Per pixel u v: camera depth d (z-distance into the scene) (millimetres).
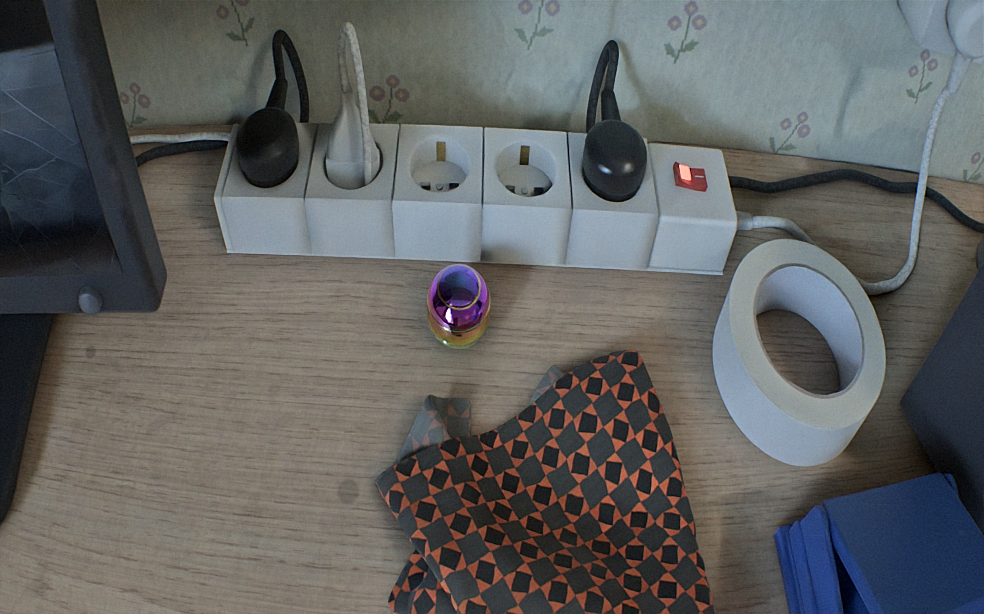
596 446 407
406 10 486
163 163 526
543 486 405
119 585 369
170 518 391
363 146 438
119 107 273
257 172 447
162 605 365
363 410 430
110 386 431
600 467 403
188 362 442
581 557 372
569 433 413
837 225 513
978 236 516
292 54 501
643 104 531
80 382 431
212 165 525
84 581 367
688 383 444
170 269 477
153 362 441
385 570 383
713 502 405
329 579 380
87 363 438
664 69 509
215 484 403
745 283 436
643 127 545
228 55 509
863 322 424
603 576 362
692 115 535
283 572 380
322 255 484
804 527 364
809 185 529
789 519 399
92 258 299
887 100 507
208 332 453
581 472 404
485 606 351
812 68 497
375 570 383
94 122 257
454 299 430
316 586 377
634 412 412
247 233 471
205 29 493
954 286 488
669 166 476
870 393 398
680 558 368
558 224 460
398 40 502
